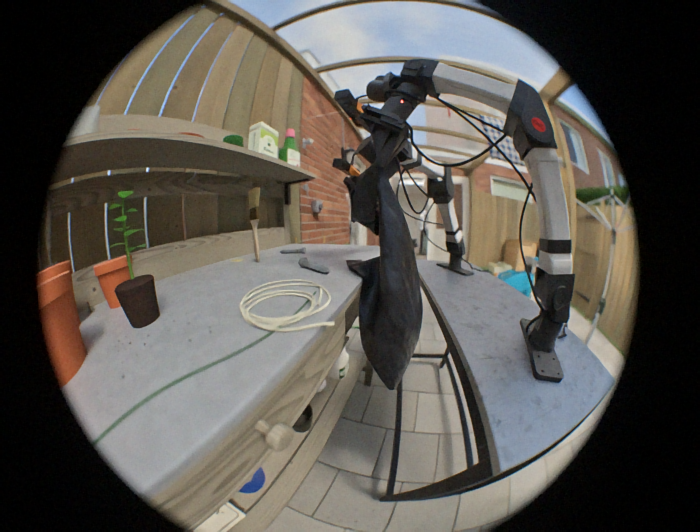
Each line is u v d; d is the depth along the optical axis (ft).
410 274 0.913
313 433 1.640
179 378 0.266
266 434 0.364
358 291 1.025
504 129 0.460
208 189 1.488
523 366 0.439
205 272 1.307
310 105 3.185
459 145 9.253
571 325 2.284
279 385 0.377
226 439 0.191
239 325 0.560
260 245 2.422
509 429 0.208
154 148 0.556
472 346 0.718
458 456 1.147
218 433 0.177
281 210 2.829
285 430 0.372
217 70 0.877
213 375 0.316
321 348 0.835
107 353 0.171
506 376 0.443
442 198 1.707
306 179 2.539
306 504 0.744
